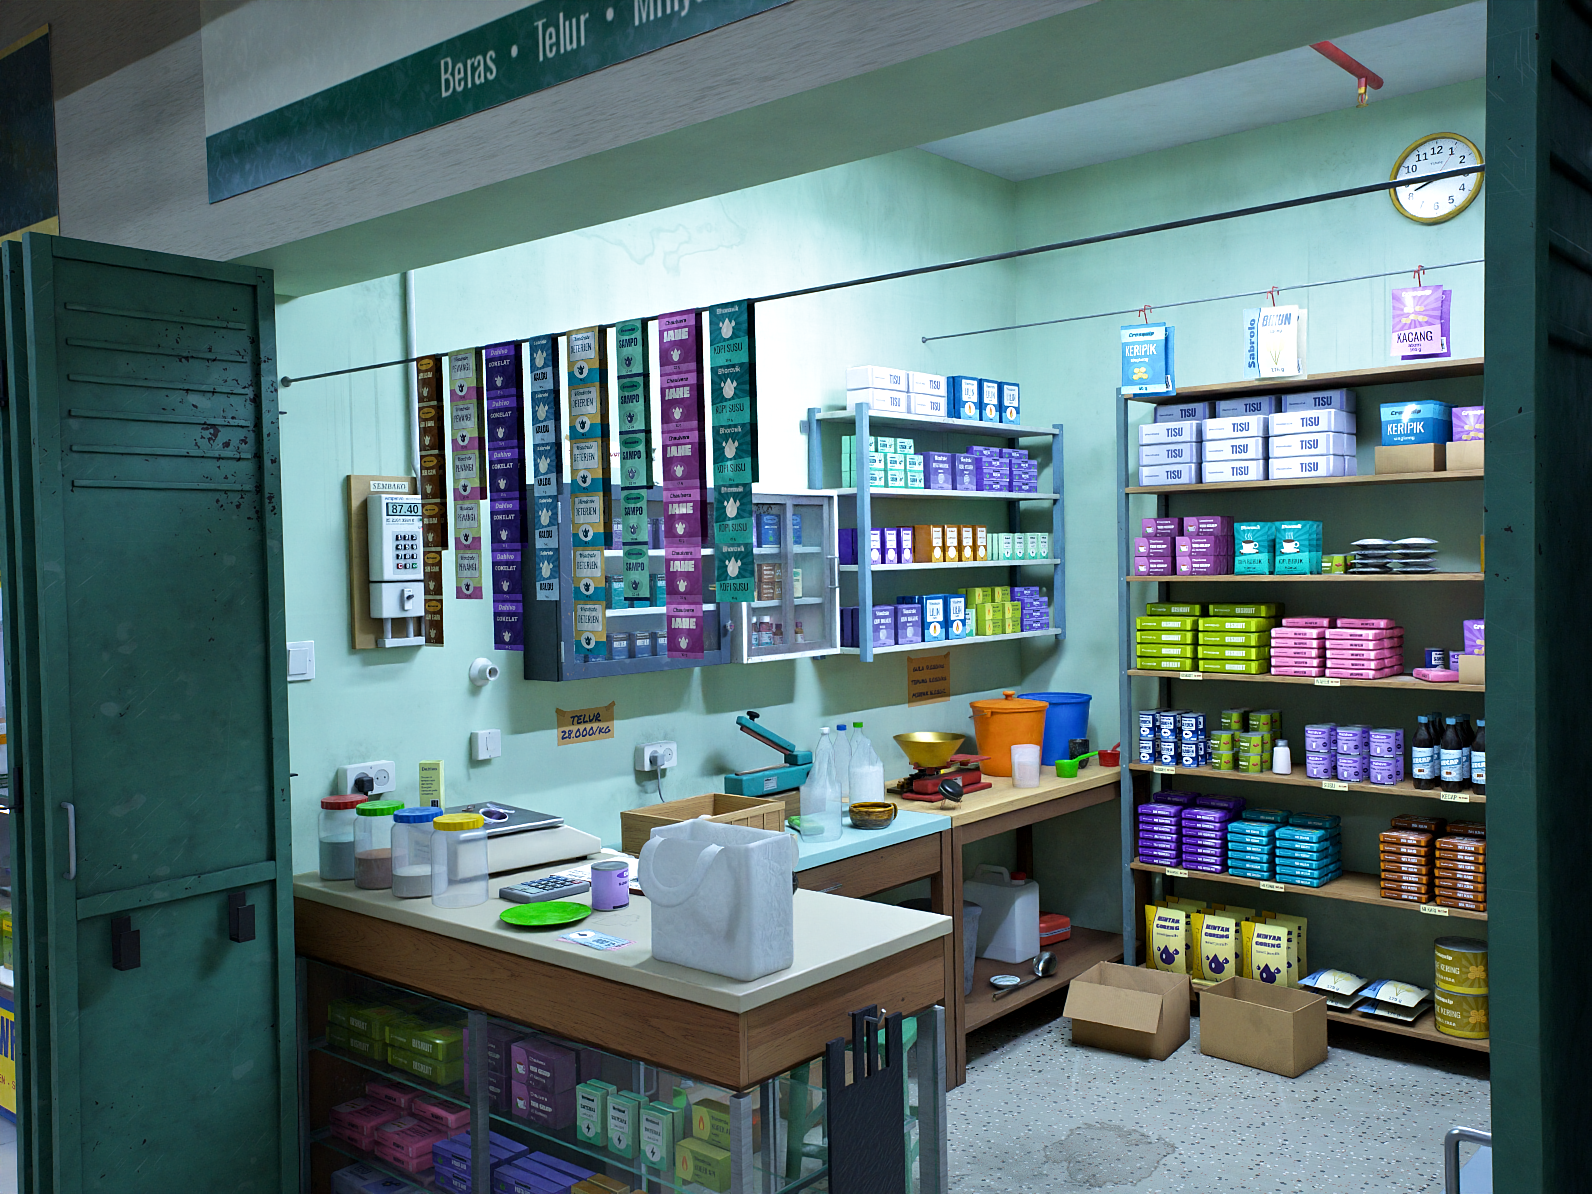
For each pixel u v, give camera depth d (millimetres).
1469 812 4447
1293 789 4802
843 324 4627
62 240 2412
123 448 2495
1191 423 4659
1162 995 4355
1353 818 4677
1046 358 5355
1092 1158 3684
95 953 2471
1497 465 923
